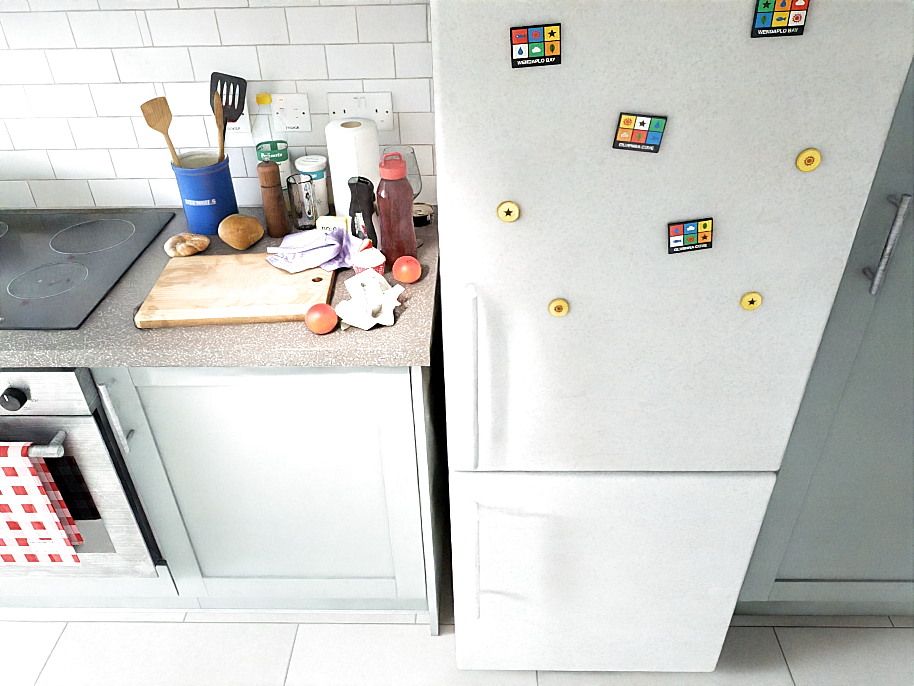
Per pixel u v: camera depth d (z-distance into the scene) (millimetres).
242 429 1413
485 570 1450
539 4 851
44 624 1831
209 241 1573
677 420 1213
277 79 1581
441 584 1906
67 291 1413
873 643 1739
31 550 1462
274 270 1441
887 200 1103
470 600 1413
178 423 1408
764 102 909
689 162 956
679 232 1008
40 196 1753
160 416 1398
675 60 883
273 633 1796
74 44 1548
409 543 1583
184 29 1526
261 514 1552
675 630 1551
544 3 850
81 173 1716
